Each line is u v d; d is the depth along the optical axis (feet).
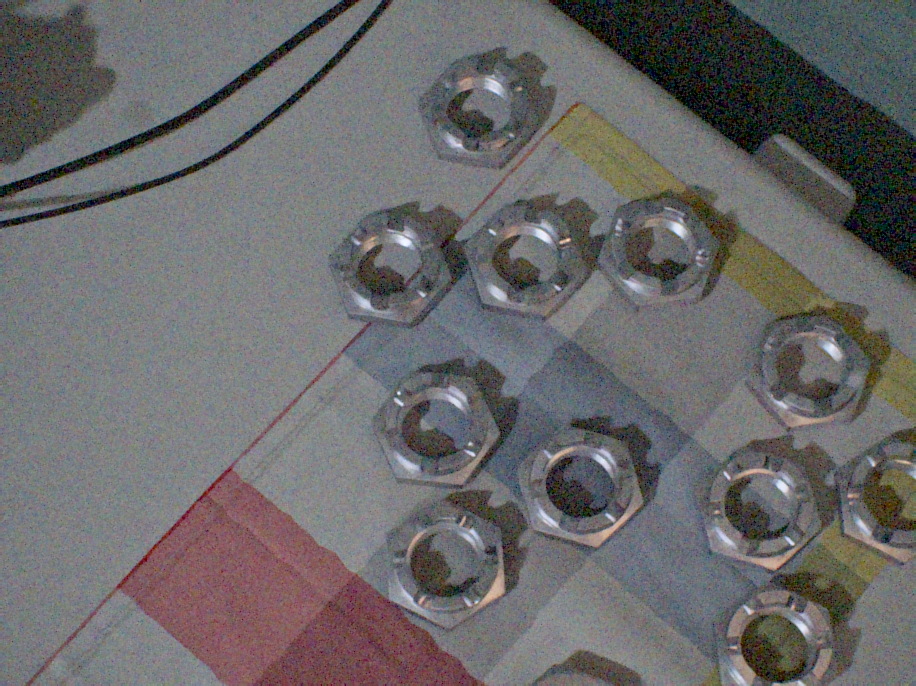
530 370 2.716
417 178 2.823
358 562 2.635
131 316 2.746
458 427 2.699
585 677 2.530
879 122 3.242
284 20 2.902
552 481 2.677
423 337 2.741
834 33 3.131
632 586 2.627
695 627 2.614
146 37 2.888
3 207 2.796
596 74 2.882
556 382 2.708
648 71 3.684
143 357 2.726
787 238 2.803
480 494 2.669
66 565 2.629
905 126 3.194
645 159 2.836
